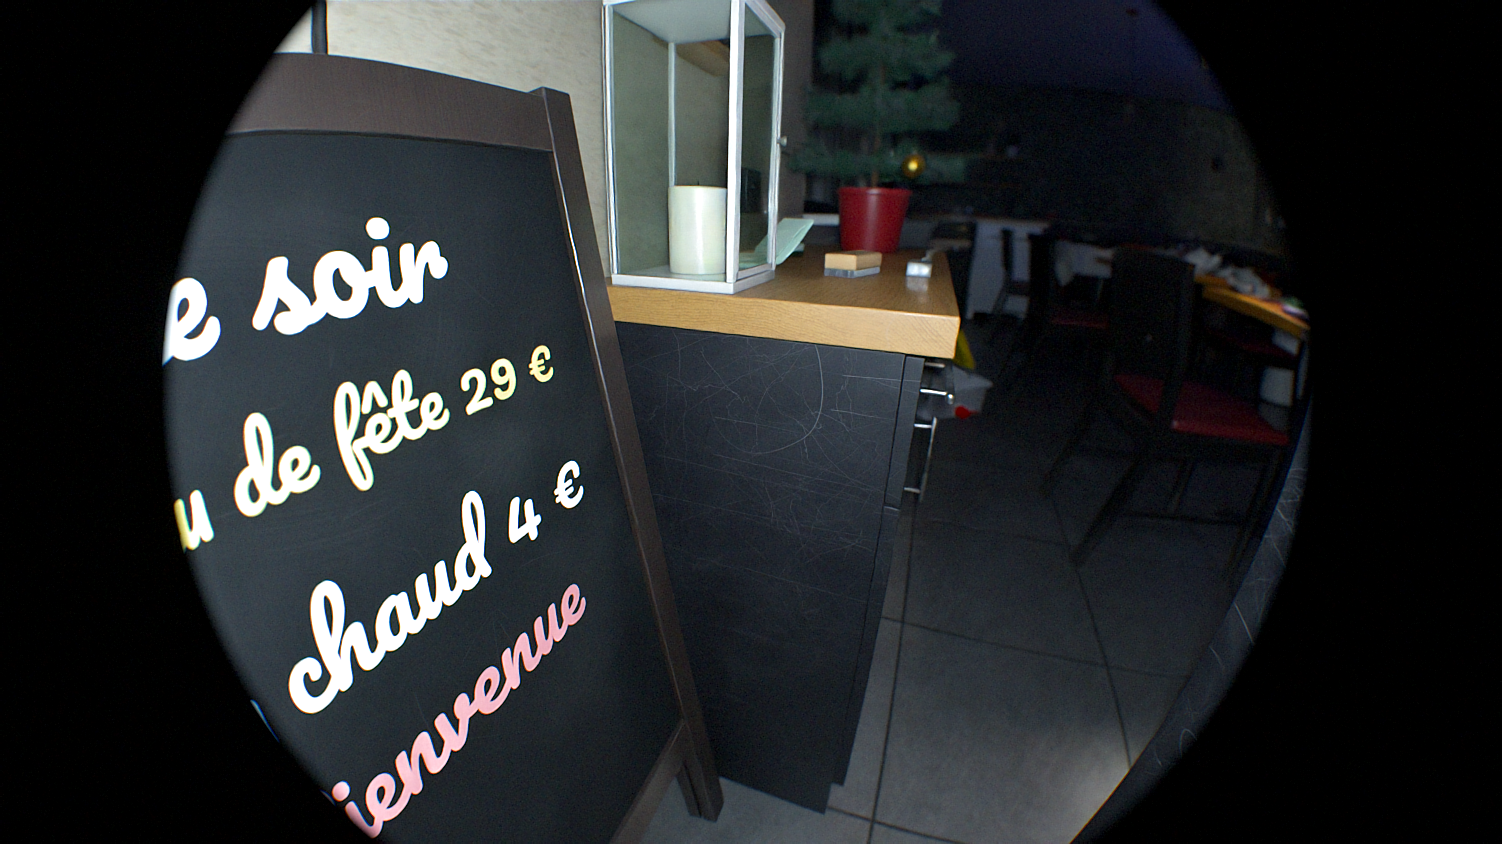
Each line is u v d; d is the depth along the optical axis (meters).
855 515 0.535
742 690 0.690
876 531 0.532
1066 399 2.578
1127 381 1.399
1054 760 0.787
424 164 0.326
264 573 0.229
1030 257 2.427
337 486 0.272
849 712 0.634
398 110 0.297
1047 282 2.282
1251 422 1.088
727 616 0.652
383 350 0.302
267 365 0.237
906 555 1.359
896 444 0.495
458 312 0.355
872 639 0.582
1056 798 0.717
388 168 0.301
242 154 0.215
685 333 0.540
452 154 0.347
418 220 0.324
